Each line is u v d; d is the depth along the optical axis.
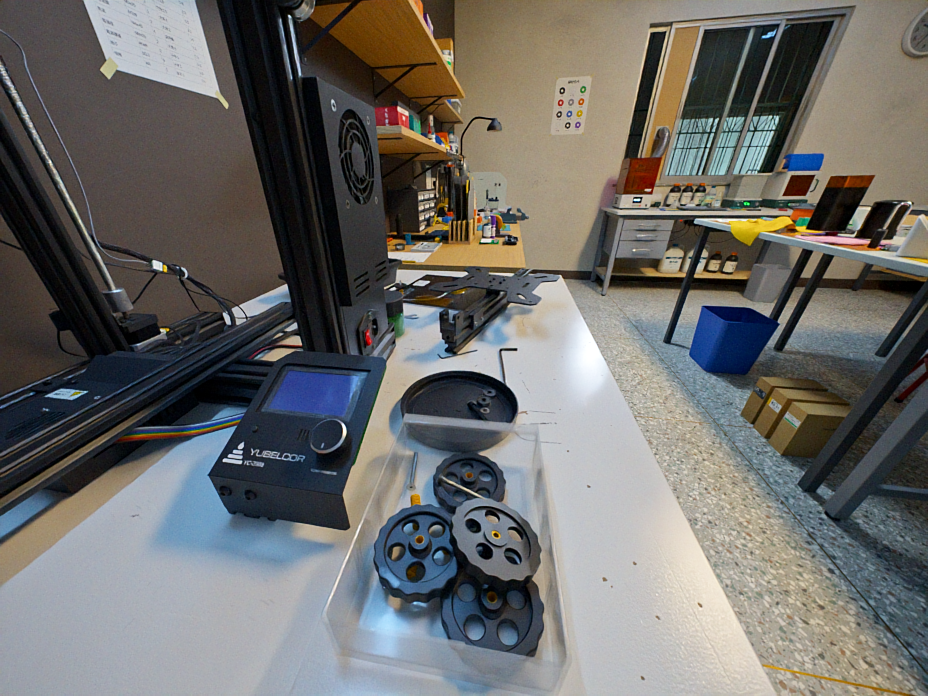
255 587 0.203
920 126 2.584
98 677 0.167
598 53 2.725
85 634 0.183
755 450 1.313
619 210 2.795
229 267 0.708
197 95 0.609
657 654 0.172
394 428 0.333
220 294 0.691
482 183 2.895
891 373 0.911
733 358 1.779
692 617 0.186
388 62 1.255
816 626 0.796
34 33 0.400
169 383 0.298
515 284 0.573
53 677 0.167
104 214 0.483
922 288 1.799
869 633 0.783
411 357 0.468
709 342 1.816
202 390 0.362
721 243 3.202
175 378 0.304
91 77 0.456
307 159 0.252
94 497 0.263
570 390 0.390
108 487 0.272
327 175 0.260
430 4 2.051
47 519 0.246
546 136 3.055
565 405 0.364
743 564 0.926
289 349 0.495
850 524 1.029
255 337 0.407
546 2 2.639
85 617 0.190
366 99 1.286
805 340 2.193
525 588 0.191
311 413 0.249
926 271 0.826
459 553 0.189
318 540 0.229
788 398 1.274
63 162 0.435
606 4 2.584
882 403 0.949
